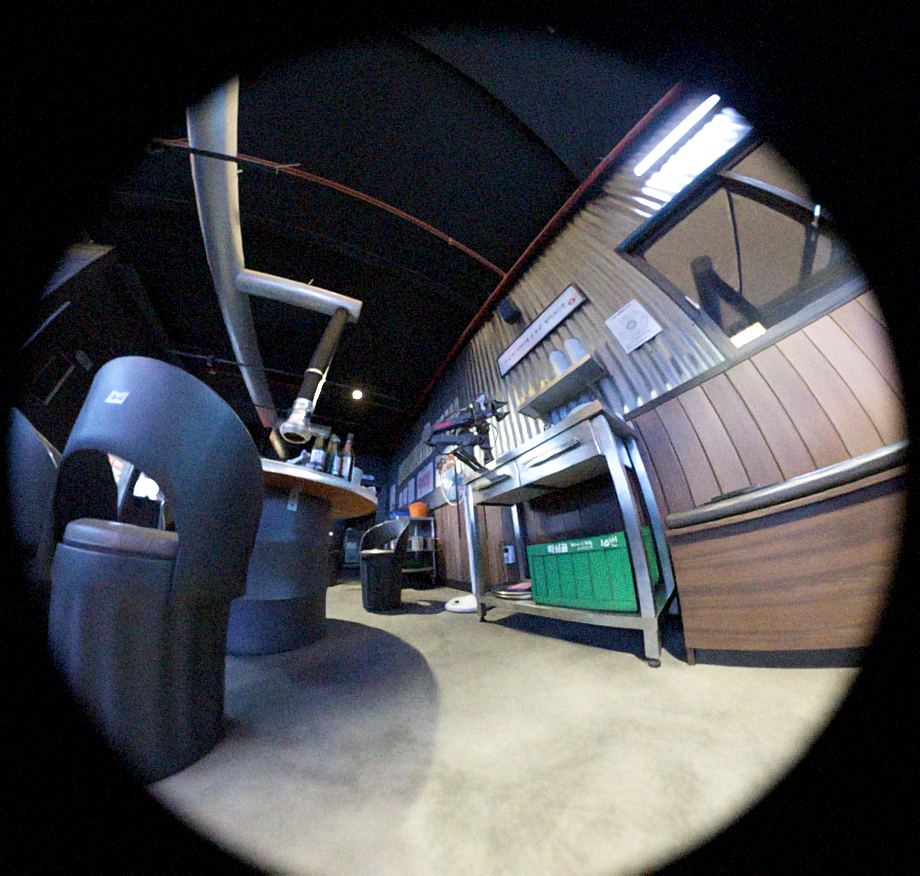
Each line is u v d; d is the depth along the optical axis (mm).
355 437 4540
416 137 724
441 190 1072
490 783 181
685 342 666
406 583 2508
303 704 338
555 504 1226
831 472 156
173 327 1455
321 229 1194
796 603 176
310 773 170
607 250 974
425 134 712
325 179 842
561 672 474
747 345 488
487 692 435
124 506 1288
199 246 934
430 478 2932
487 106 560
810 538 181
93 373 737
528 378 1564
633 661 428
